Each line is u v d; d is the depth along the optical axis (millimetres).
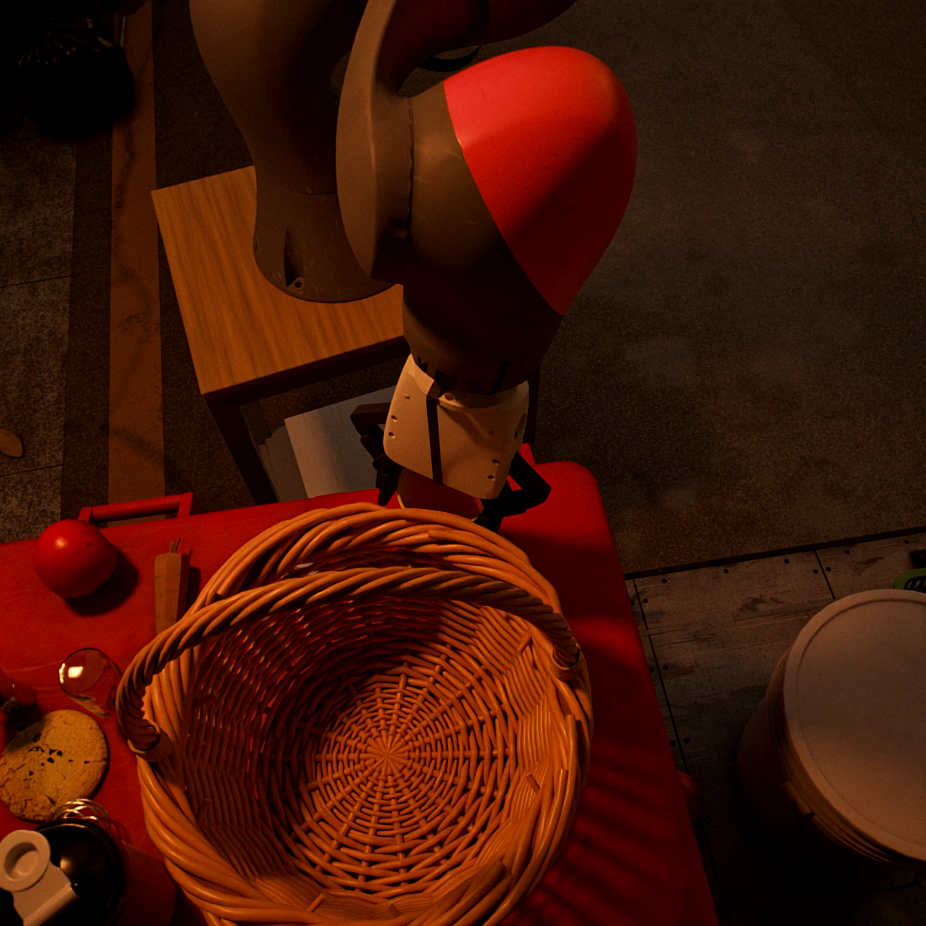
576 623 784
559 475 866
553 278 483
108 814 704
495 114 438
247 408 1715
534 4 521
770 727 1021
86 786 706
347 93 474
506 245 454
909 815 903
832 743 943
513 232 450
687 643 1351
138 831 697
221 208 1260
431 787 711
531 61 452
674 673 1326
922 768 927
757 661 1334
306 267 1126
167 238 1230
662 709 1298
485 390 558
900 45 2739
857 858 1022
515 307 494
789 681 976
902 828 896
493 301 487
